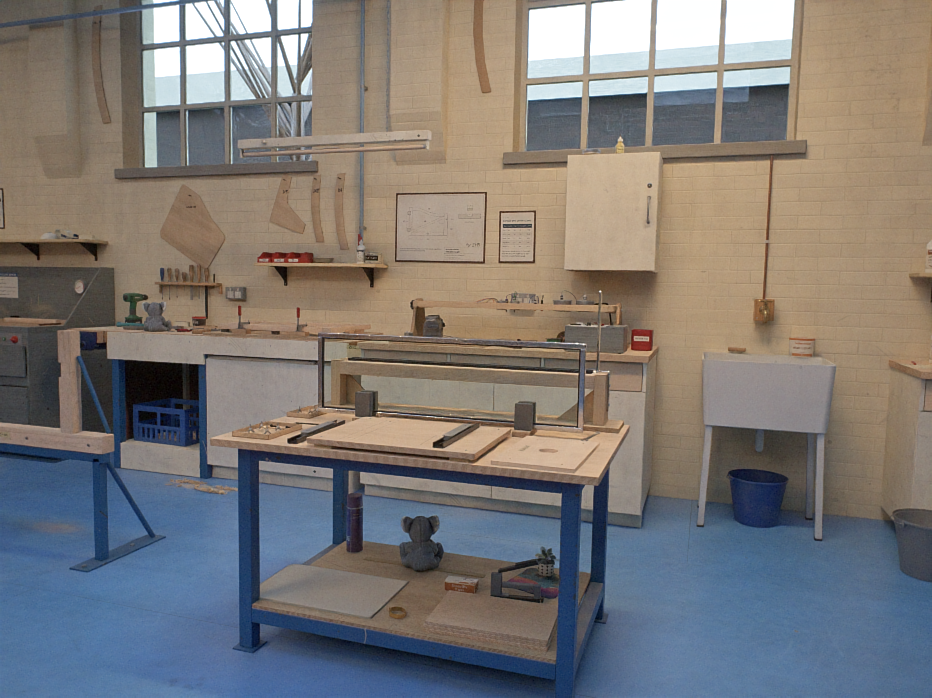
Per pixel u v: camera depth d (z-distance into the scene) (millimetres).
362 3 4596
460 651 2153
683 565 3220
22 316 5771
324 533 3543
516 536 3555
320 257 4903
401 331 4756
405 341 2577
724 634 2575
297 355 4187
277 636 2495
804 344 3867
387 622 2270
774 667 2353
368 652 2398
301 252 4946
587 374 2577
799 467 4049
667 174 4151
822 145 3888
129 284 5433
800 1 4009
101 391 5401
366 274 4702
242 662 2319
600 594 2565
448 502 4050
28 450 3200
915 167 3759
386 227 4732
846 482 3979
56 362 5014
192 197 5182
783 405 3558
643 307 4252
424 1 4406
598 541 2635
